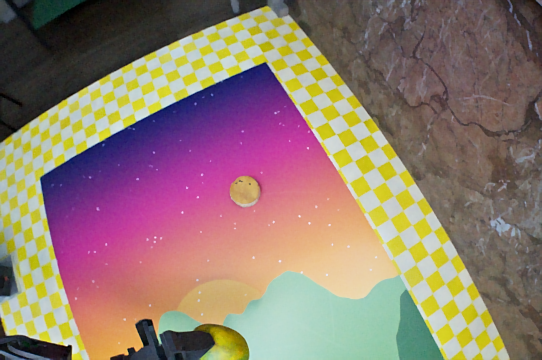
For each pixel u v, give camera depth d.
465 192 0.521
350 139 0.730
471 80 0.392
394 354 0.554
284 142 0.729
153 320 0.591
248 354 0.316
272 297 0.608
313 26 0.783
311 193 0.684
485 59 0.348
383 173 0.698
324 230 0.655
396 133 0.671
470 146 0.459
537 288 0.397
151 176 0.708
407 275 0.614
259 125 0.747
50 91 1.708
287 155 0.718
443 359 0.541
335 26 0.682
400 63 0.535
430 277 0.610
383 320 0.582
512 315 0.485
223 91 0.786
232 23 0.880
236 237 0.654
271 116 0.755
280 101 0.770
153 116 0.767
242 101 0.773
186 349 0.261
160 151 0.730
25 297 0.601
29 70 1.801
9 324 0.572
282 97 0.774
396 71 0.560
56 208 0.683
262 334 0.581
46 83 1.737
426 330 0.568
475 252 0.556
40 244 0.651
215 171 0.708
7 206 0.689
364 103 0.745
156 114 0.768
